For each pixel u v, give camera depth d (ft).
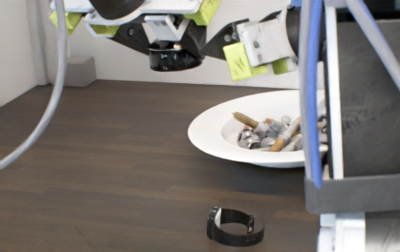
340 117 2.046
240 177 3.859
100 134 4.421
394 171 2.058
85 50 5.129
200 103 4.672
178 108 4.637
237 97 4.701
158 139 4.302
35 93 5.034
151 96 4.827
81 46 5.130
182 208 3.654
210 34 4.820
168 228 3.515
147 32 4.952
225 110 4.208
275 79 4.763
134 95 4.864
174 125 4.439
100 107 4.749
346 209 2.055
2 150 4.352
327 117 2.055
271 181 3.799
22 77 5.037
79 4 3.158
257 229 3.446
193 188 3.806
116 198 3.786
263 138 4.076
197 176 3.905
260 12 4.680
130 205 3.718
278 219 3.501
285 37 2.936
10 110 4.830
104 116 4.630
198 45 3.140
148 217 3.611
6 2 4.882
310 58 1.920
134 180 3.925
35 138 2.496
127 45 3.307
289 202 3.617
